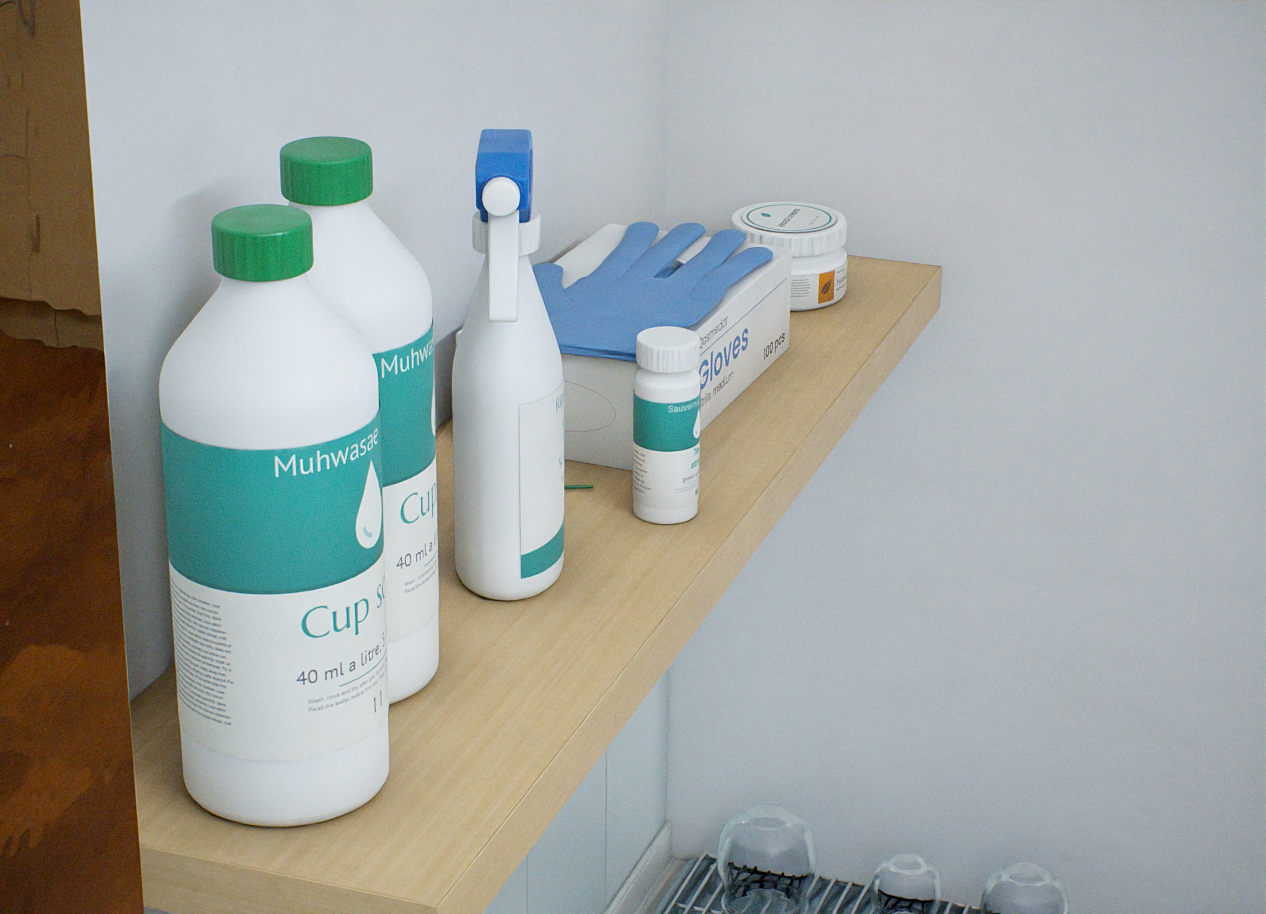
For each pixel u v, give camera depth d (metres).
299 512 1.085
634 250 1.624
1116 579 1.880
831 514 1.936
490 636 1.309
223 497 1.082
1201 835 1.930
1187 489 1.838
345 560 1.105
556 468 1.334
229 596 1.099
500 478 1.314
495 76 1.561
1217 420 1.813
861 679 1.977
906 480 1.907
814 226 1.728
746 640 1.998
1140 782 1.931
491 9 1.541
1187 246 1.776
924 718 1.972
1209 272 1.777
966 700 1.954
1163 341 1.805
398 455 1.195
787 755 2.023
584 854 1.897
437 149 1.496
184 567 1.109
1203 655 1.879
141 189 1.191
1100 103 1.761
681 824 2.077
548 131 1.654
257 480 1.076
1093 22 1.743
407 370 1.185
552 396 1.315
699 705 2.033
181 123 1.217
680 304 1.535
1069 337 1.827
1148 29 1.732
